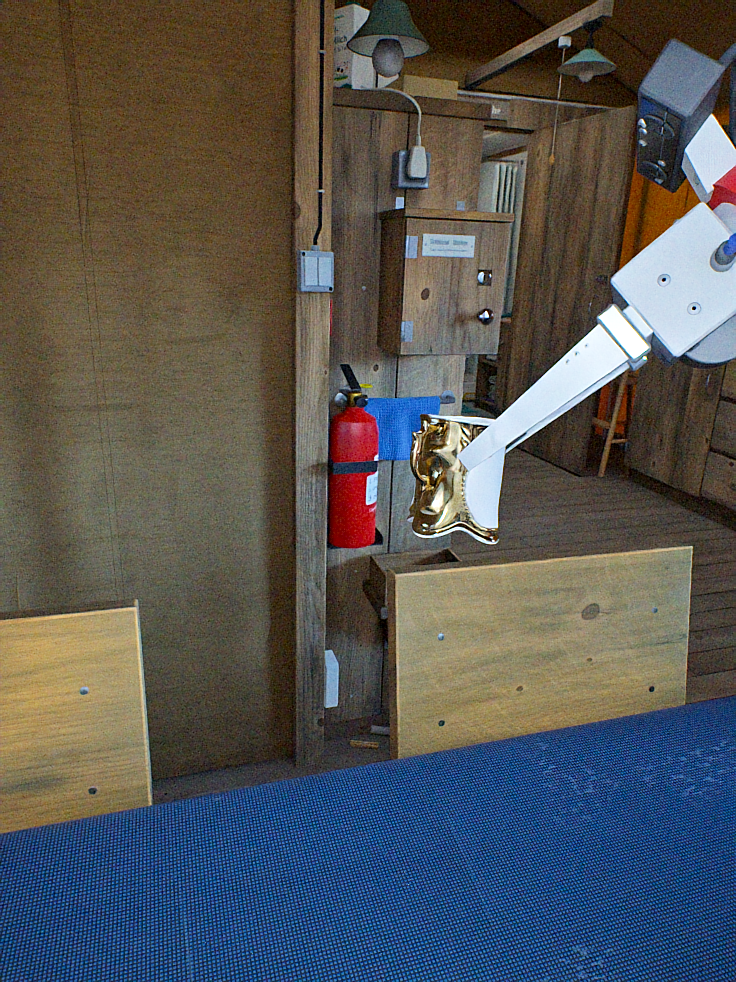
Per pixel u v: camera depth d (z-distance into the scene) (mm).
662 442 3618
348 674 1779
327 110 1197
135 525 1379
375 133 1369
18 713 613
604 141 3540
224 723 1583
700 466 3371
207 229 1238
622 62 3869
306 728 1617
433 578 726
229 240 1254
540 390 380
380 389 1549
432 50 3761
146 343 1272
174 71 1138
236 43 1154
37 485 1300
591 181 3657
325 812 532
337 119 1340
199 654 1514
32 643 609
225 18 1139
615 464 4265
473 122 1417
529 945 436
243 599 1491
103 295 1228
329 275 1249
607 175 3543
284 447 1415
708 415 3301
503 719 773
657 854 507
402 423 1523
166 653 1492
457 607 738
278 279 1299
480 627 749
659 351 395
